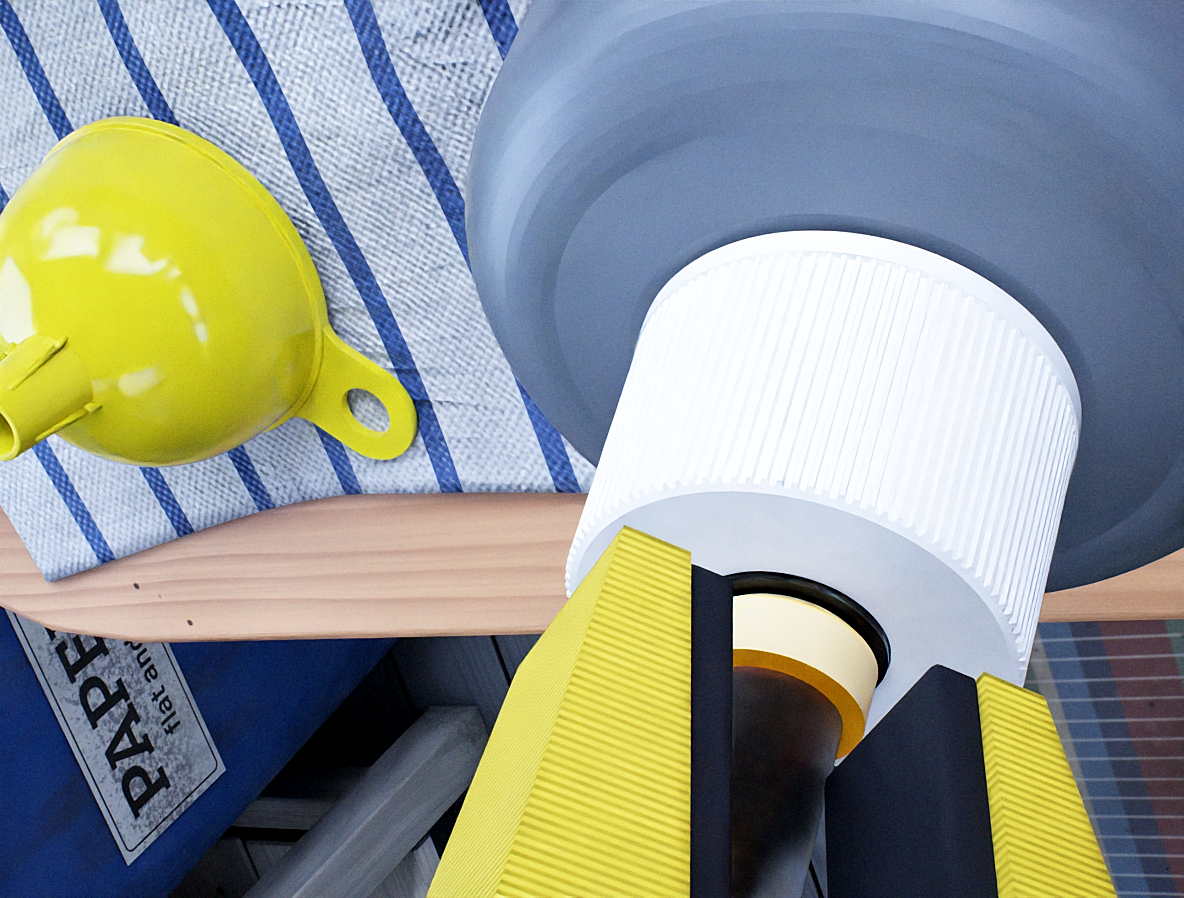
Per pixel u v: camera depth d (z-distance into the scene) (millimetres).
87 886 1146
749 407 88
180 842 1205
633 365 97
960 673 82
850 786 84
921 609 87
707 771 72
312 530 344
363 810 1364
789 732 85
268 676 1280
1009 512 88
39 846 1123
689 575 78
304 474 337
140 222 300
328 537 343
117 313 299
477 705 1449
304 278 312
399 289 312
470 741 1439
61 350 301
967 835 76
